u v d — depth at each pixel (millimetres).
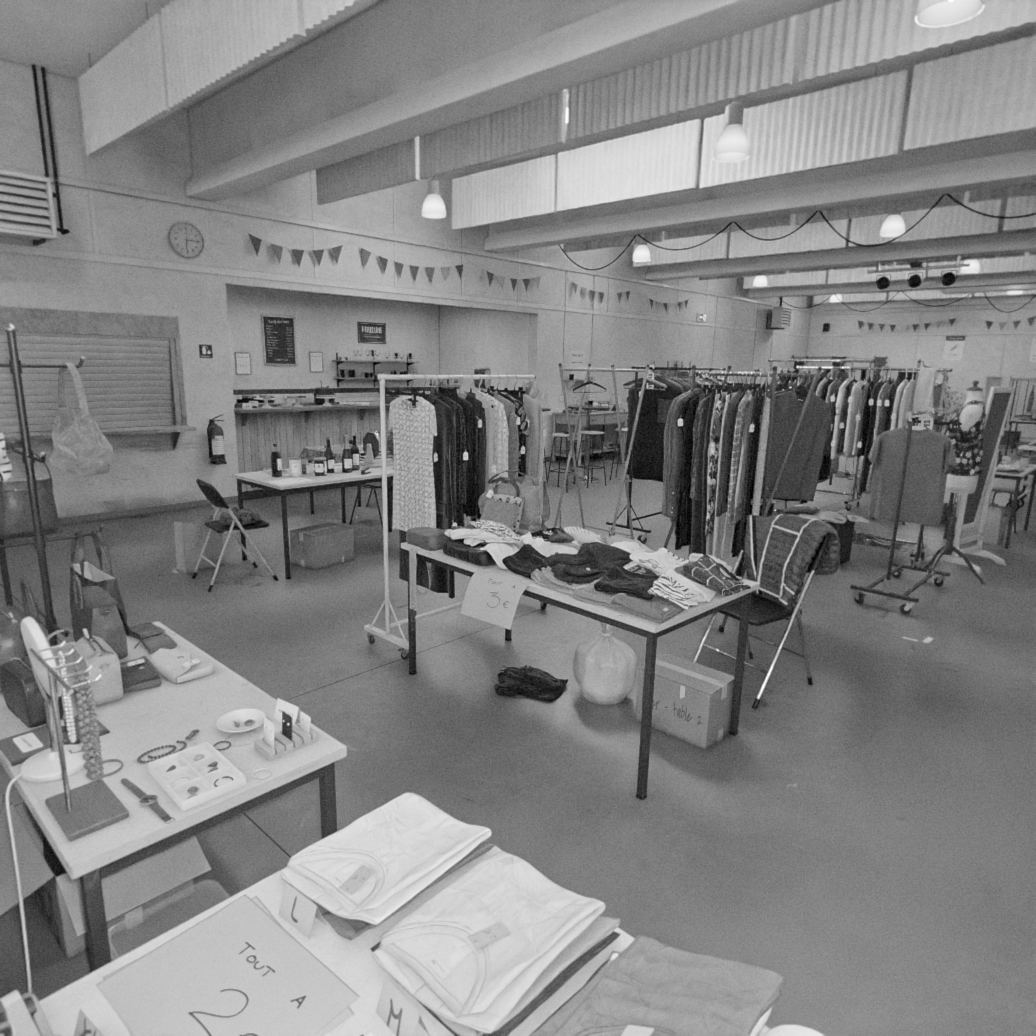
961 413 5419
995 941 2103
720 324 16070
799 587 3574
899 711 3516
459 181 9211
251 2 4109
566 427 12653
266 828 2550
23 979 1915
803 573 3547
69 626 4424
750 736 3251
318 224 8490
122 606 2535
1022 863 2441
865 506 8823
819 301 18813
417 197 9511
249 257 7991
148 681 2002
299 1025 999
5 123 6222
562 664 3996
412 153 6831
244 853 2419
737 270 12376
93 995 1040
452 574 4045
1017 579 5811
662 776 2920
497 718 3373
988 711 3533
